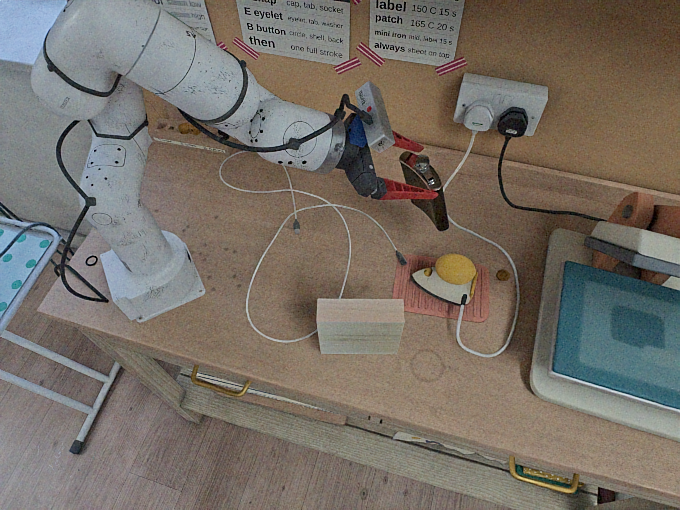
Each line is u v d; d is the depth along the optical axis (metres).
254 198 0.969
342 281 0.859
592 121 0.816
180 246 0.817
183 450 1.540
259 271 0.874
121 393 1.647
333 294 0.845
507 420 0.719
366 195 0.628
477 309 0.818
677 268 0.474
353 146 0.610
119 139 0.672
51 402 1.634
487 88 0.786
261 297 0.845
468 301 0.803
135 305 0.783
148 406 1.621
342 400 0.743
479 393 0.742
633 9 0.648
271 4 0.807
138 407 1.619
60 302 0.849
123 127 0.671
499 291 0.839
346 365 0.773
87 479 1.495
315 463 1.509
